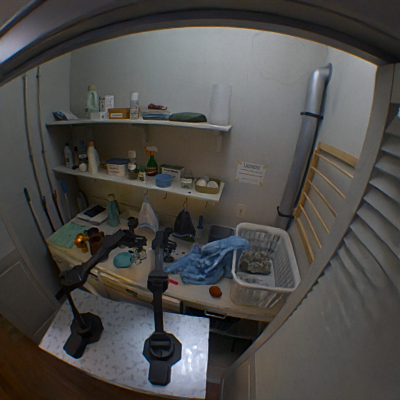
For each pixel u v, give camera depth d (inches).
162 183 44.43
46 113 42.99
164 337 26.58
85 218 55.84
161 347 26.49
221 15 8.12
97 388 31.79
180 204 59.00
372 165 9.36
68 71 45.05
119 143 54.23
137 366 24.60
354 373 5.91
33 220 45.78
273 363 16.75
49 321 43.76
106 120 39.18
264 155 46.59
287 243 43.89
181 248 52.32
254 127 44.05
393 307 5.63
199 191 44.58
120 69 43.41
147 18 8.82
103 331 29.59
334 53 26.81
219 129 35.13
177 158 52.37
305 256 34.80
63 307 31.44
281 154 45.39
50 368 31.14
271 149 45.47
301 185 46.15
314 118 35.59
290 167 46.26
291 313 17.27
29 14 6.72
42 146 45.18
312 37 7.95
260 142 45.37
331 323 10.63
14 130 33.15
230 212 56.27
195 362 27.25
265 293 32.06
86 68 44.52
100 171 51.77
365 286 8.50
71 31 8.67
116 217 56.39
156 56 40.30
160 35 37.29
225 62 38.21
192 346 30.44
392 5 3.33
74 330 27.25
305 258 34.53
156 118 39.26
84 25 8.35
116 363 24.05
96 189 65.05
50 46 10.11
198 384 23.05
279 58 34.86
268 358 18.93
